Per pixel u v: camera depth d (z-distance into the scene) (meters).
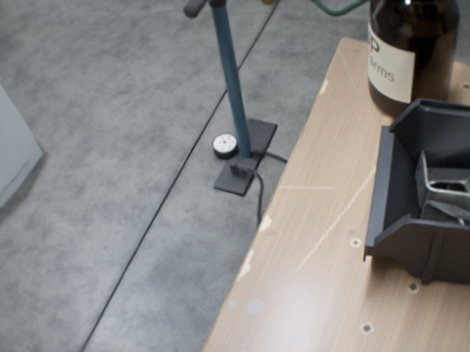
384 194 0.397
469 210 0.399
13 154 1.657
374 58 0.469
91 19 2.190
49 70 2.036
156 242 1.537
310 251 0.434
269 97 1.797
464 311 0.386
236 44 1.970
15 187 1.705
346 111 0.512
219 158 1.678
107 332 1.395
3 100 1.580
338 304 0.405
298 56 1.894
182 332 1.373
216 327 0.407
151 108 1.837
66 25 2.195
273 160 1.649
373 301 0.402
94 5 2.249
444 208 0.365
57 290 1.484
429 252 0.373
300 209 0.457
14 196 1.699
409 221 0.344
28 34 2.205
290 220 0.453
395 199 0.406
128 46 2.047
